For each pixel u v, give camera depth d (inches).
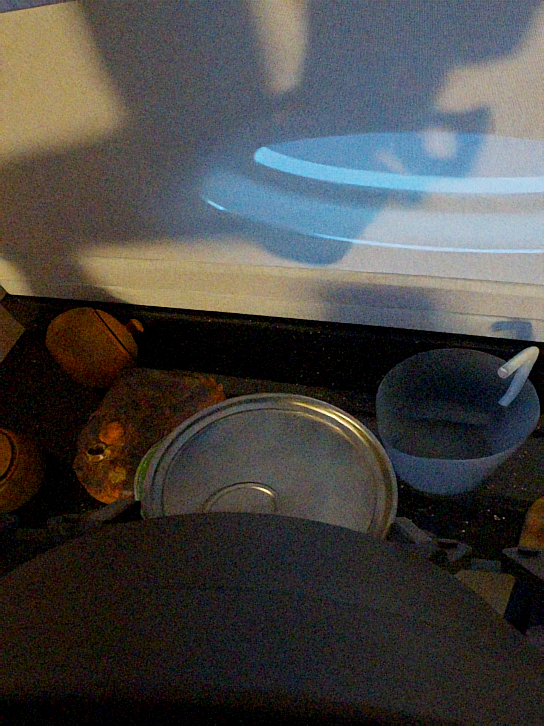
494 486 19.51
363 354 23.13
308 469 6.66
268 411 6.75
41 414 25.44
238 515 2.39
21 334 29.47
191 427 6.52
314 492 6.58
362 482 6.74
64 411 25.33
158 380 21.06
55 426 24.84
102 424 20.14
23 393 26.51
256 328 23.40
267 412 6.76
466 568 5.00
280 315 22.83
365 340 22.12
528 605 4.71
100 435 19.66
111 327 23.29
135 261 21.45
